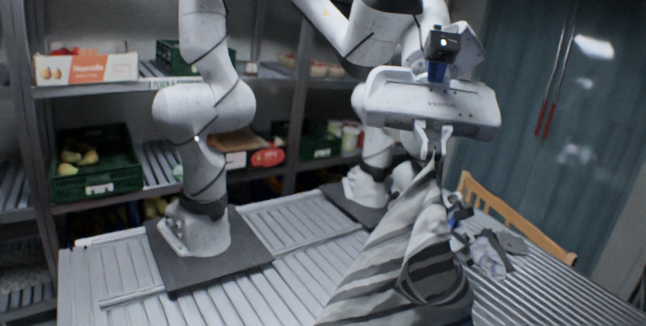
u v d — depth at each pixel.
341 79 1.928
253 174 1.742
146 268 0.778
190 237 0.787
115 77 1.118
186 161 0.729
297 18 2.199
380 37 0.512
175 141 0.688
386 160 1.163
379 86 0.451
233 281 0.811
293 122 1.779
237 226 0.956
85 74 1.039
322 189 1.265
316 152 1.985
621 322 0.833
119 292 0.673
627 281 1.627
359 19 0.506
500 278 0.974
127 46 1.468
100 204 1.261
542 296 0.915
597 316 0.854
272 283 0.815
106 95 1.602
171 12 1.666
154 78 1.243
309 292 0.823
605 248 1.725
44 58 0.927
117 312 0.624
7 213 1.010
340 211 1.197
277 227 1.038
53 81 0.972
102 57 1.059
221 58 0.698
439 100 0.436
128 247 0.828
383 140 1.132
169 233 0.847
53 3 1.264
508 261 1.054
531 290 0.937
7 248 1.409
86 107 1.550
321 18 0.600
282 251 0.903
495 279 0.969
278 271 0.861
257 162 1.711
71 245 1.405
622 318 0.851
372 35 0.512
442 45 0.382
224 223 0.843
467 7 2.292
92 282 0.674
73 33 1.374
